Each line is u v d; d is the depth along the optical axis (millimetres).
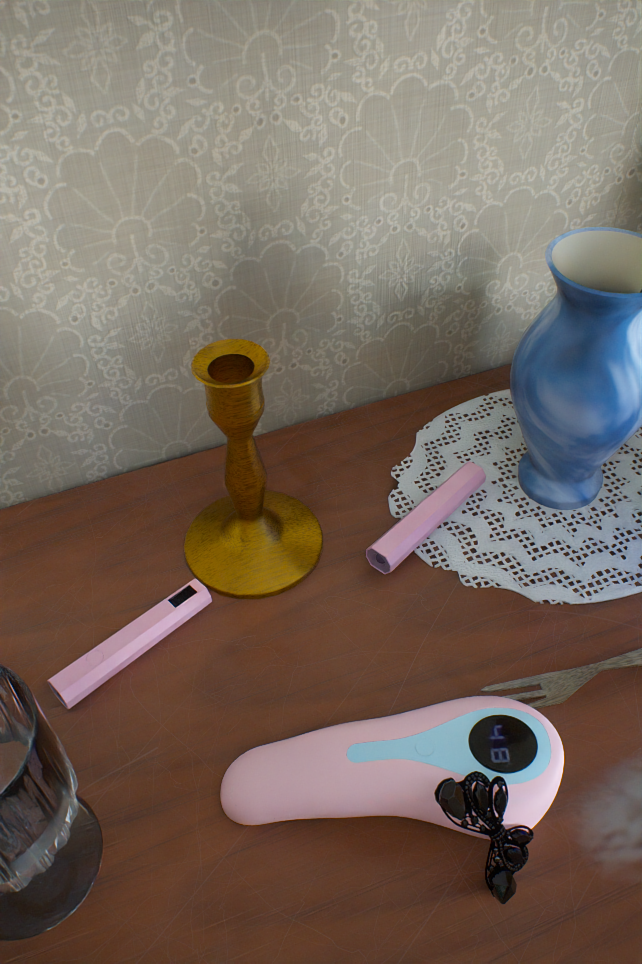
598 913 390
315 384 631
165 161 477
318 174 518
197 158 483
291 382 621
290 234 539
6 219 465
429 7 472
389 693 475
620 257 483
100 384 561
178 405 597
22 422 558
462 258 603
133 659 488
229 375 471
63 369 543
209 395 453
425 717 415
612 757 444
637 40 535
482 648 493
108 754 454
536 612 509
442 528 556
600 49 530
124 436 598
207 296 547
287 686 480
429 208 564
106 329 535
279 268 552
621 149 589
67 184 465
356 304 596
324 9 452
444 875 405
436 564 535
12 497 597
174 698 477
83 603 525
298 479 594
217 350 461
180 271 527
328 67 475
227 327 568
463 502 571
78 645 504
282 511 557
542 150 566
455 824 376
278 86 472
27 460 580
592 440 498
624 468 588
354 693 476
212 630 508
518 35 503
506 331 668
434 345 649
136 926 393
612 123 572
